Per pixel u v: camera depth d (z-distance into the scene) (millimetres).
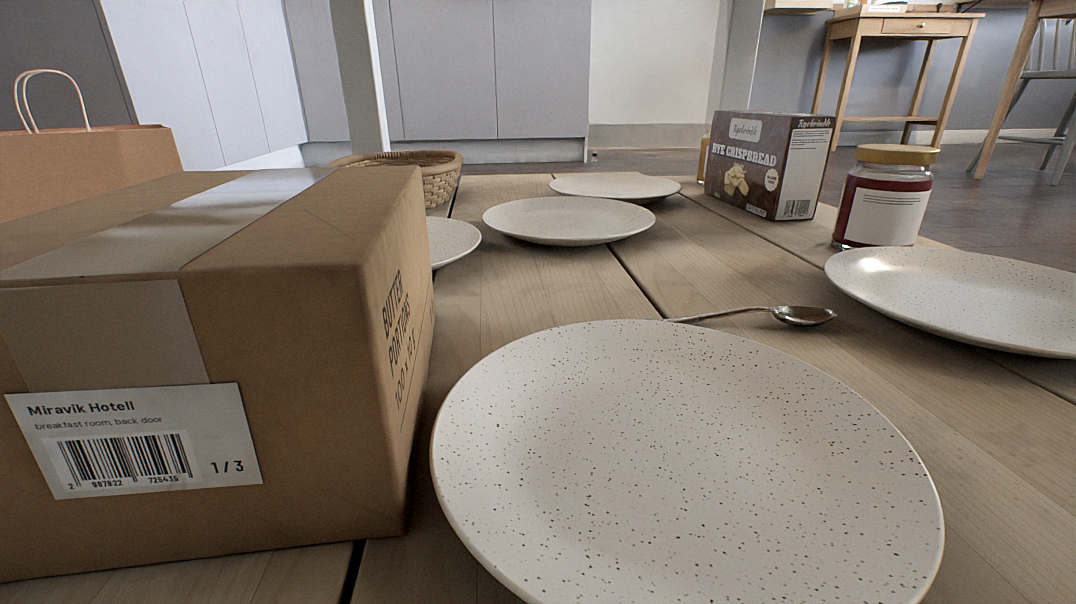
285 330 144
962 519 189
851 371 287
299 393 152
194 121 1595
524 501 185
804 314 348
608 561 162
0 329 132
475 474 191
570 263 468
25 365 136
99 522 161
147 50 1387
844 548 162
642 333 295
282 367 148
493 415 230
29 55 1252
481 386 244
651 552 166
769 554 165
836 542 166
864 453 201
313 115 2548
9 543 159
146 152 1183
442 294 399
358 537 180
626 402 247
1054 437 232
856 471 194
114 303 133
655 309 372
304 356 148
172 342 140
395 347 179
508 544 159
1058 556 174
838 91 3378
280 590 164
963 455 221
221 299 137
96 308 133
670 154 3134
